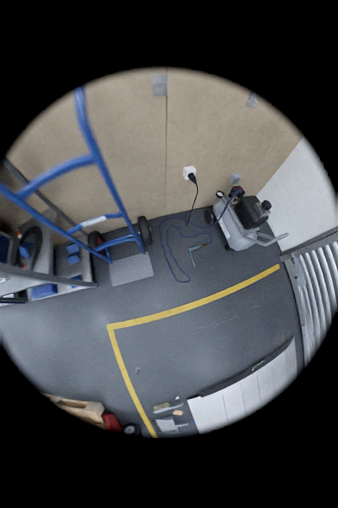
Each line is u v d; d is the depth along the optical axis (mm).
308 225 698
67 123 285
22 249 499
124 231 1166
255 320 890
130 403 677
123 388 731
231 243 886
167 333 895
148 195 881
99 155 244
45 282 486
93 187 654
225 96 297
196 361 812
